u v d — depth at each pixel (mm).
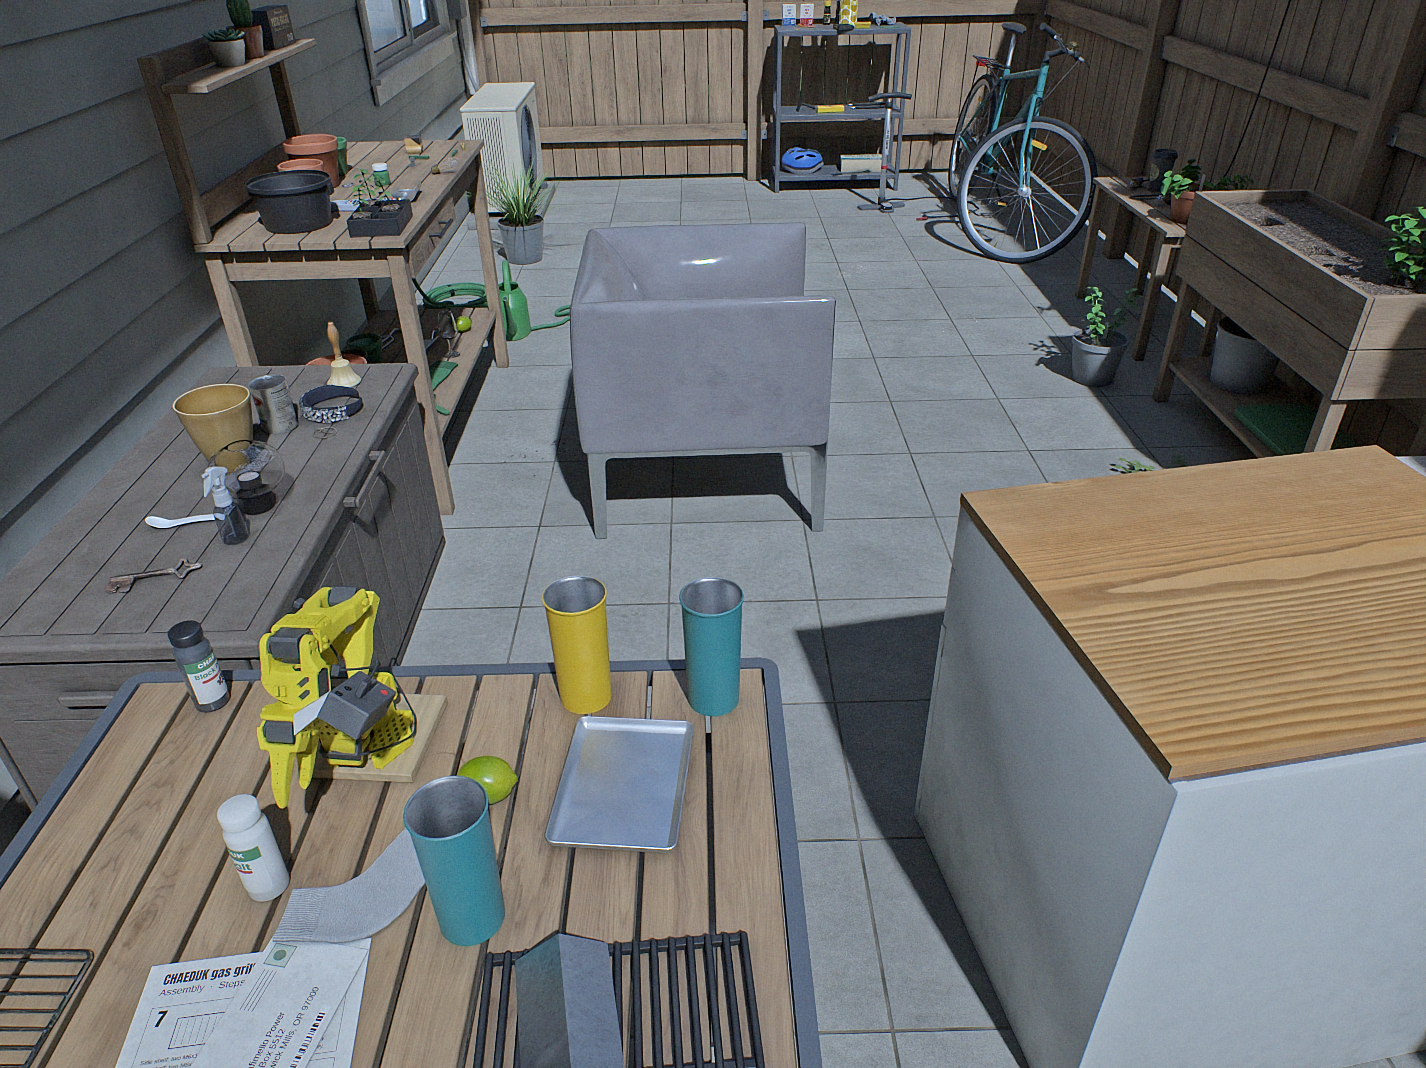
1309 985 1423
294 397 2441
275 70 3046
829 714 2303
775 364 2625
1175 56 4308
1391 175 3042
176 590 1781
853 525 2971
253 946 1018
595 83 6120
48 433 2068
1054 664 1363
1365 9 3140
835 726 2270
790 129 6250
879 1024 1679
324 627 1049
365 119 4092
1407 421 2996
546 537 2947
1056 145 5760
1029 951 1556
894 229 5449
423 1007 957
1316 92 3335
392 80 4400
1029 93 6155
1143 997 1352
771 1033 930
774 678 1341
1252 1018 1447
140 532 1939
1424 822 1238
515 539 2941
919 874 1930
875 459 3305
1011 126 4831
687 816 1147
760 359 2615
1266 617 1331
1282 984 1406
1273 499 1578
